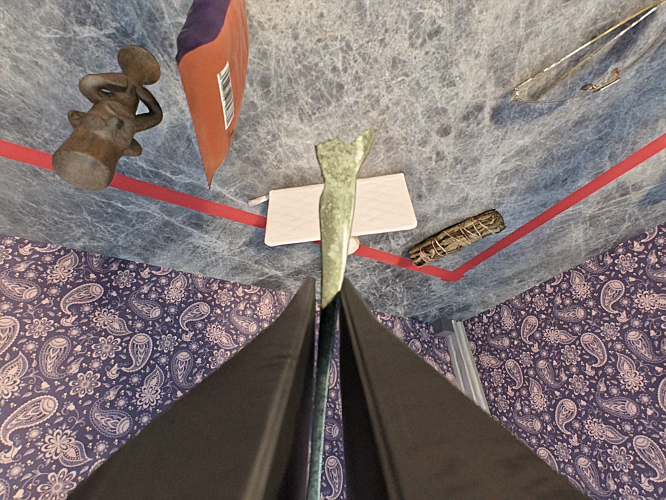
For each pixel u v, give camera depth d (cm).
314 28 31.0
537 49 33.4
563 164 46.0
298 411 6.1
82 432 44.3
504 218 55.0
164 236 54.6
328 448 58.6
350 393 6.7
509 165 45.7
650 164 46.8
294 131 39.8
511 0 29.9
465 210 52.9
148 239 55.0
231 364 5.5
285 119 38.4
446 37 32.1
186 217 51.1
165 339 55.4
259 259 61.3
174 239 55.3
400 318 84.6
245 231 54.5
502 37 32.4
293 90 35.7
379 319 81.0
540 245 61.9
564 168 46.6
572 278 68.5
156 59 32.5
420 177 46.7
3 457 39.7
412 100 37.3
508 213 54.0
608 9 30.9
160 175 44.2
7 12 28.9
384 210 40.4
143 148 40.7
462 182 47.9
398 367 5.5
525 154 44.3
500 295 78.0
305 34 31.4
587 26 31.9
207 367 56.2
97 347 50.2
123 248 56.7
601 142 43.2
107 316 53.1
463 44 32.7
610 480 55.5
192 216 51.0
